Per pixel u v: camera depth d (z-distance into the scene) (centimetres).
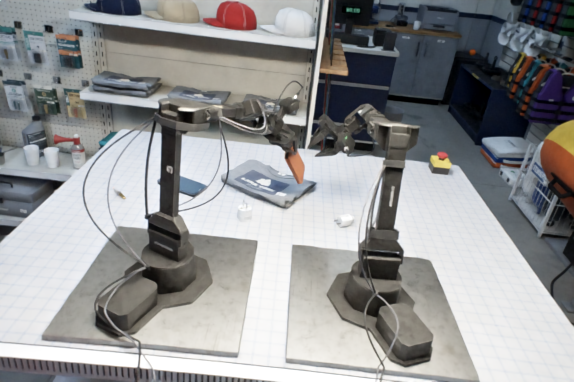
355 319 104.5
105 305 94.4
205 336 96.9
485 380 96.4
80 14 207.7
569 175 210.8
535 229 329.1
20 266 113.1
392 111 467.2
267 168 171.4
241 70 242.6
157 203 144.9
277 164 179.7
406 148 99.1
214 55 239.9
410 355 95.1
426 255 134.2
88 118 261.5
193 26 206.7
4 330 95.6
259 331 101.4
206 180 161.9
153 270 103.2
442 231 147.1
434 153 440.2
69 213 135.3
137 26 208.4
